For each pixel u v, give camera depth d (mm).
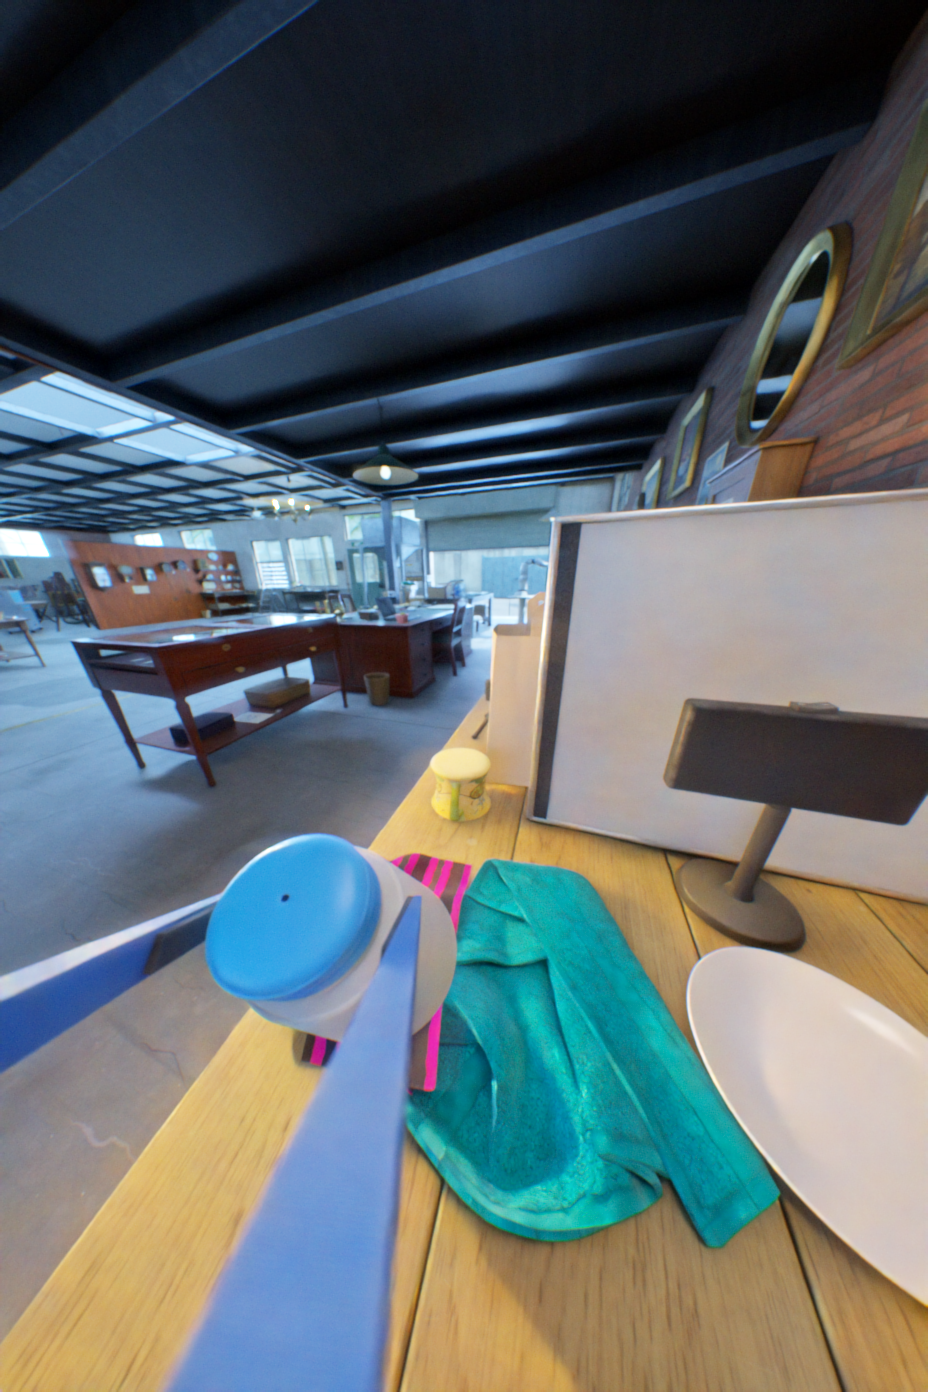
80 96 702
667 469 2247
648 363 1713
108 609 7105
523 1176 192
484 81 725
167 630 1736
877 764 266
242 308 1314
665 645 337
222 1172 198
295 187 913
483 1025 236
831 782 281
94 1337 155
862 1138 201
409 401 2032
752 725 285
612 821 436
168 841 1242
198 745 1474
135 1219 184
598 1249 173
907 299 604
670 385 1864
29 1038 52
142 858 1167
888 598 271
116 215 973
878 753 263
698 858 407
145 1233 180
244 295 1254
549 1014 256
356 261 1130
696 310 1329
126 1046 694
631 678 359
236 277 1179
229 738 1674
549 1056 234
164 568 7898
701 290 1276
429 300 1295
